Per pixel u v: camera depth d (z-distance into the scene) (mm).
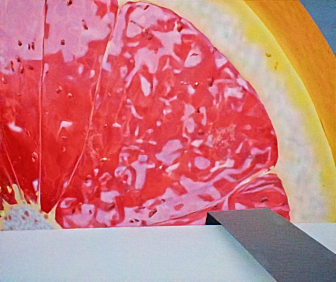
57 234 71
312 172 112
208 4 111
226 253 63
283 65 109
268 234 64
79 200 131
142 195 125
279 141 113
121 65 120
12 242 68
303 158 112
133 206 126
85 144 127
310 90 109
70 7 121
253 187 116
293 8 117
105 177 127
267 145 114
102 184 128
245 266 59
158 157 122
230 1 110
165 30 115
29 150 132
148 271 58
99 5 118
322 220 114
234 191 118
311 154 111
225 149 117
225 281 56
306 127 110
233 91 113
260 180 115
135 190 125
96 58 121
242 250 64
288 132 112
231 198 118
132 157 124
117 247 65
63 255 63
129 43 118
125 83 120
